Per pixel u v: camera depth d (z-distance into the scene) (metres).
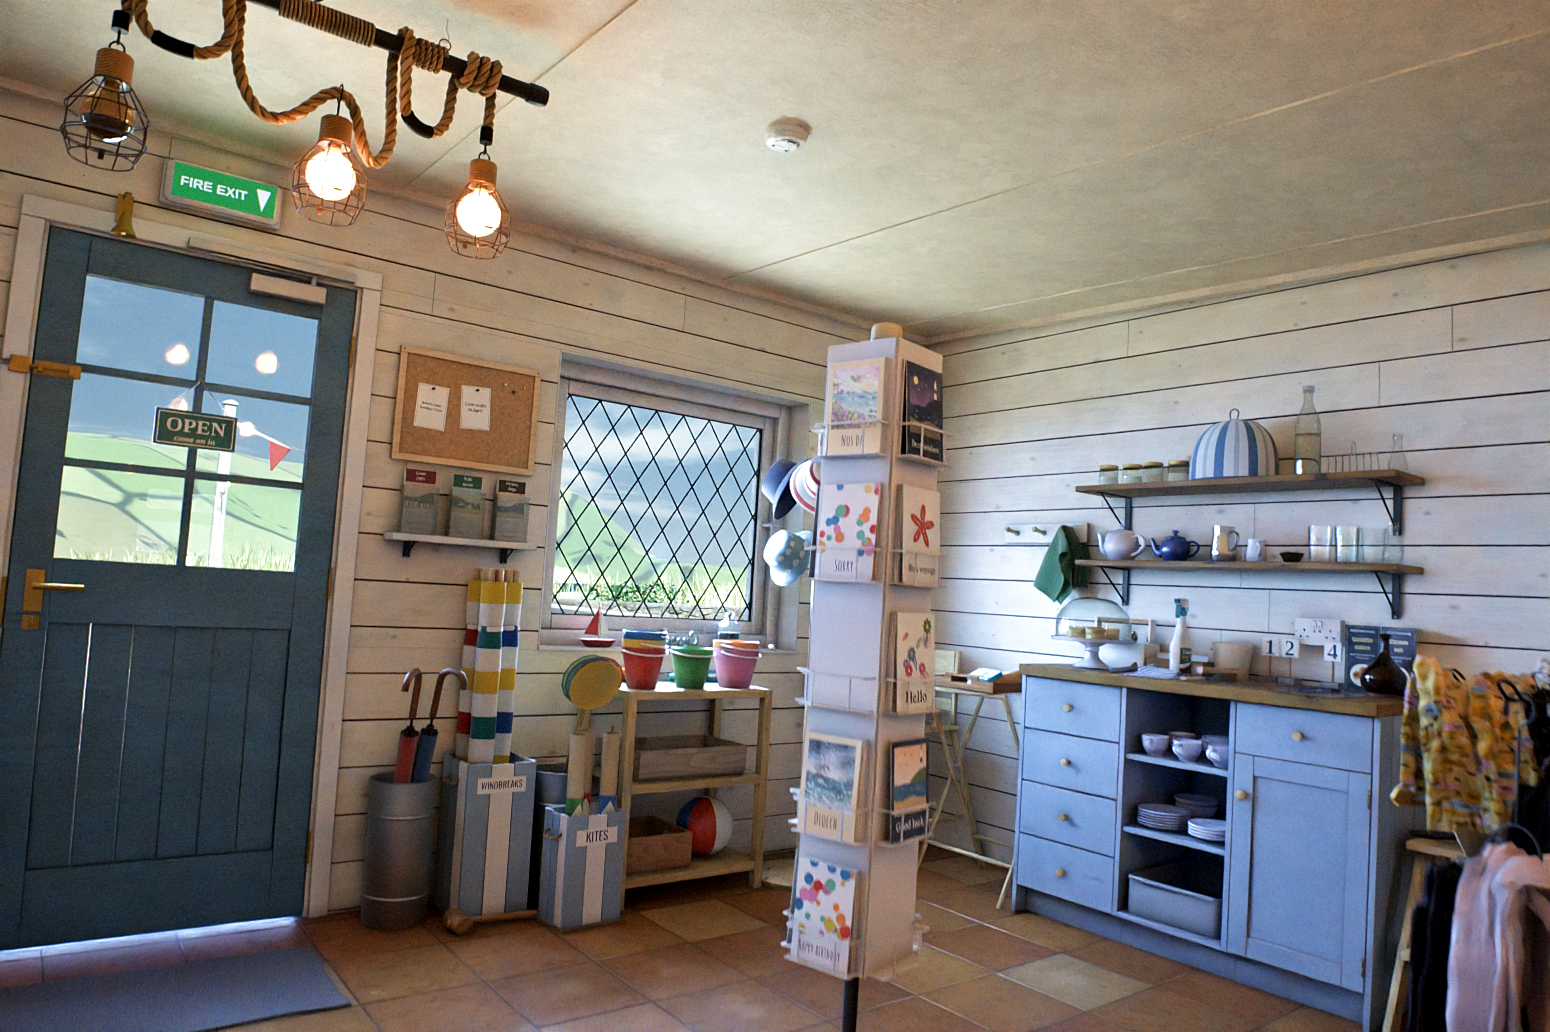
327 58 2.411
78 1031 2.193
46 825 2.668
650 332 3.895
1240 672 3.355
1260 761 2.942
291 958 2.717
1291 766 2.869
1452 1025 1.303
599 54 2.308
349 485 3.169
